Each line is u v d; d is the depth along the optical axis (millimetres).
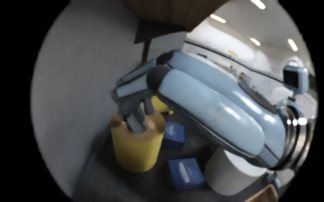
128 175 182
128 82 74
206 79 58
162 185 184
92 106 274
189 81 50
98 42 214
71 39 108
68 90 149
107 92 372
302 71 165
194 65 61
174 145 291
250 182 134
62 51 96
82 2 69
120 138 150
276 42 4290
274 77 5493
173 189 164
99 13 150
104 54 272
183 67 61
